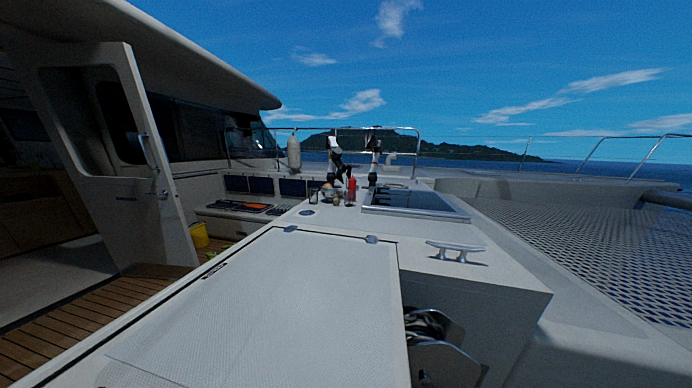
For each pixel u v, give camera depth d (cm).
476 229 81.7
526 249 97.2
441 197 120.0
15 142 332.1
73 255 206.1
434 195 138.5
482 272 52.5
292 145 222.3
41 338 118.0
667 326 67.6
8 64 169.5
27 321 129.0
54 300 147.0
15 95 284.6
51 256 203.3
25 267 184.6
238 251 60.6
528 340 52.4
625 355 47.4
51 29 113.9
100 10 99.6
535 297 46.7
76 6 95.8
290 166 232.3
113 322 35.2
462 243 68.9
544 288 46.9
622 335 52.0
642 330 53.6
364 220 88.5
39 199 210.5
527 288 46.7
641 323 55.8
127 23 110.0
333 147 124.2
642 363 46.4
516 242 104.6
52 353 109.8
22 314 134.5
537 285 47.9
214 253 215.7
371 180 157.0
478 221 134.9
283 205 239.5
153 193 132.5
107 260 198.8
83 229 244.0
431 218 90.8
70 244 228.1
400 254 60.6
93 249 218.6
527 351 53.1
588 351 48.8
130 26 112.3
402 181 202.2
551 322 55.4
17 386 25.8
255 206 241.3
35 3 92.8
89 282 166.9
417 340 40.9
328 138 137.3
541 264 84.4
